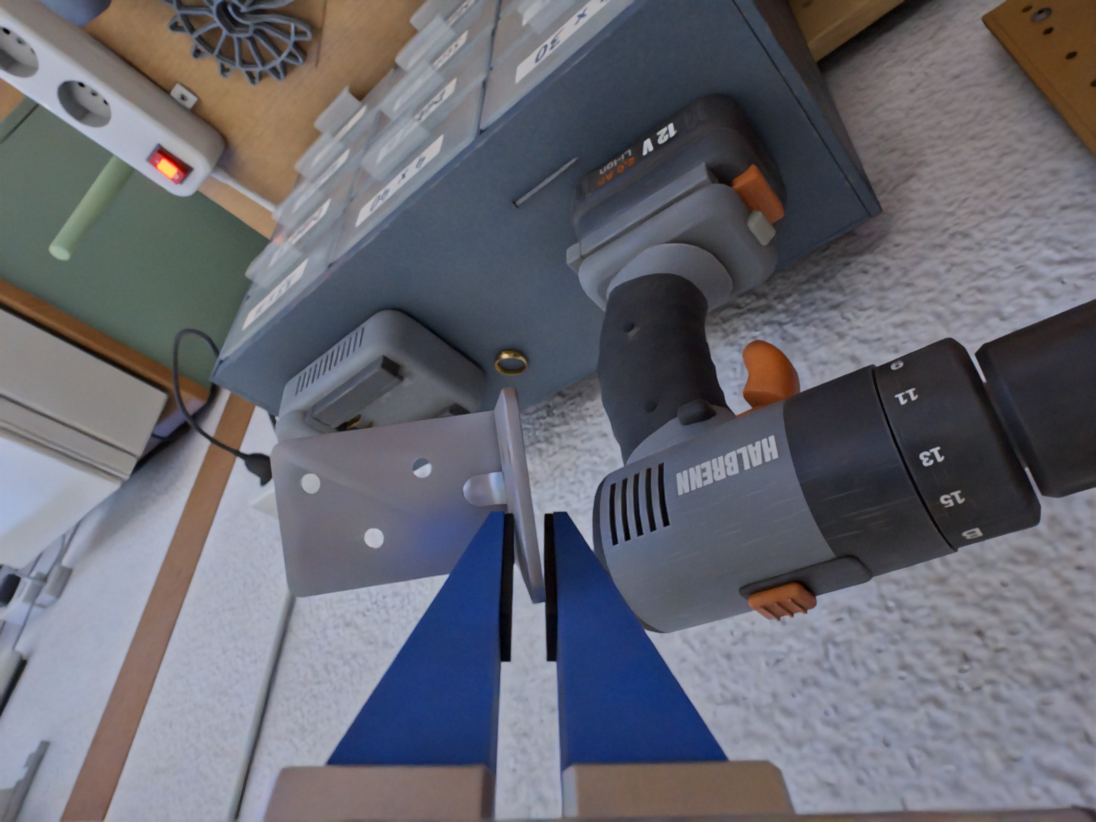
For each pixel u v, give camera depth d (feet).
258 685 2.011
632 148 1.026
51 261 3.498
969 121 1.243
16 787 2.904
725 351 1.385
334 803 0.275
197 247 4.207
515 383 1.486
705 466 0.660
